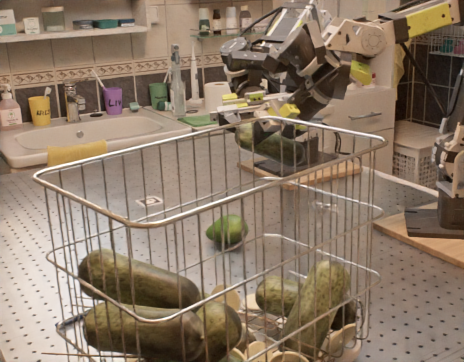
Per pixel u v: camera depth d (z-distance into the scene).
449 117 1.155
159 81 2.452
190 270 1.084
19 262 1.134
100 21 2.146
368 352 0.835
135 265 0.674
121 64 2.349
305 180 1.494
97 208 0.533
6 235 1.258
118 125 2.252
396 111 3.223
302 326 0.673
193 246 1.183
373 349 0.841
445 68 3.037
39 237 1.243
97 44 2.280
